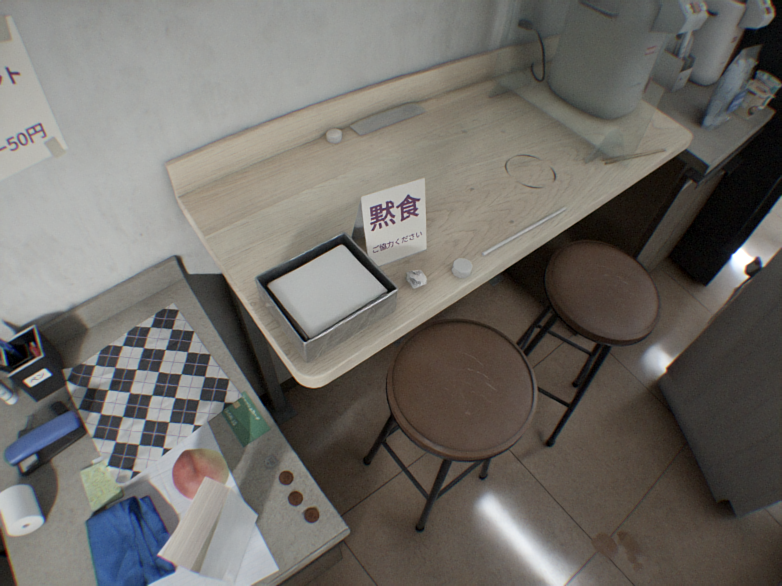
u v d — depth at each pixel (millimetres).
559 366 1727
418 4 833
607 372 1724
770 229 2352
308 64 785
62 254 708
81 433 706
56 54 501
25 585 555
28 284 693
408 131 934
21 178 576
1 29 434
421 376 946
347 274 653
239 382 801
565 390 1669
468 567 1293
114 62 565
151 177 736
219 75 692
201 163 766
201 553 487
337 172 842
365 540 1324
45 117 546
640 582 1268
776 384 1165
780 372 1148
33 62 487
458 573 1282
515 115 1006
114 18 522
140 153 693
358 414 1565
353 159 868
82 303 799
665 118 1085
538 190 855
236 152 798
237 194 793
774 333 1156
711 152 1108
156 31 575
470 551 1322
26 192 595
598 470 1493
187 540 489
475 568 1292
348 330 620
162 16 565
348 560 1285
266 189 804
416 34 886
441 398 921
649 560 1310
